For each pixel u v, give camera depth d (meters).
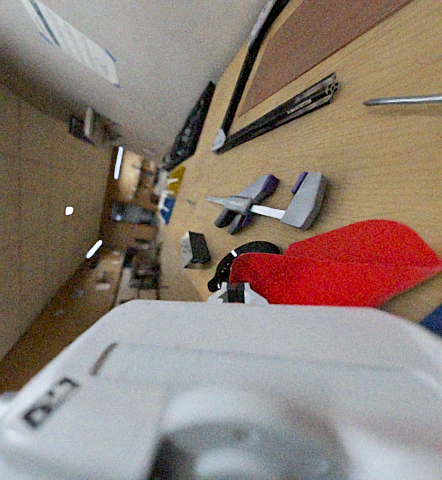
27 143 1.504
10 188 1.434
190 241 0.296
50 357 2.073
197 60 0.475
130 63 0.572
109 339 0.073
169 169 1.037
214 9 0.342
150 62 0.539
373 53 0.124
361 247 0.105
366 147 0.115
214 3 0.332
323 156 0.143
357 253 0.106
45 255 2.325
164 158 1.627
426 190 0.087
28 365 1.927
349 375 0.052
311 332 0.069
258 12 0.324
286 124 0.193
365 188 0.111
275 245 0.159
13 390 1.691
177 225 0.577
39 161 1.725
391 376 0.051
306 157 0.158
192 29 0.395
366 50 0.129
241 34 0.372
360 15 0.138
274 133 0.209
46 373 0.058
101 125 1.338
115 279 4.124
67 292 3.209
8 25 0.579
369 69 0.124
